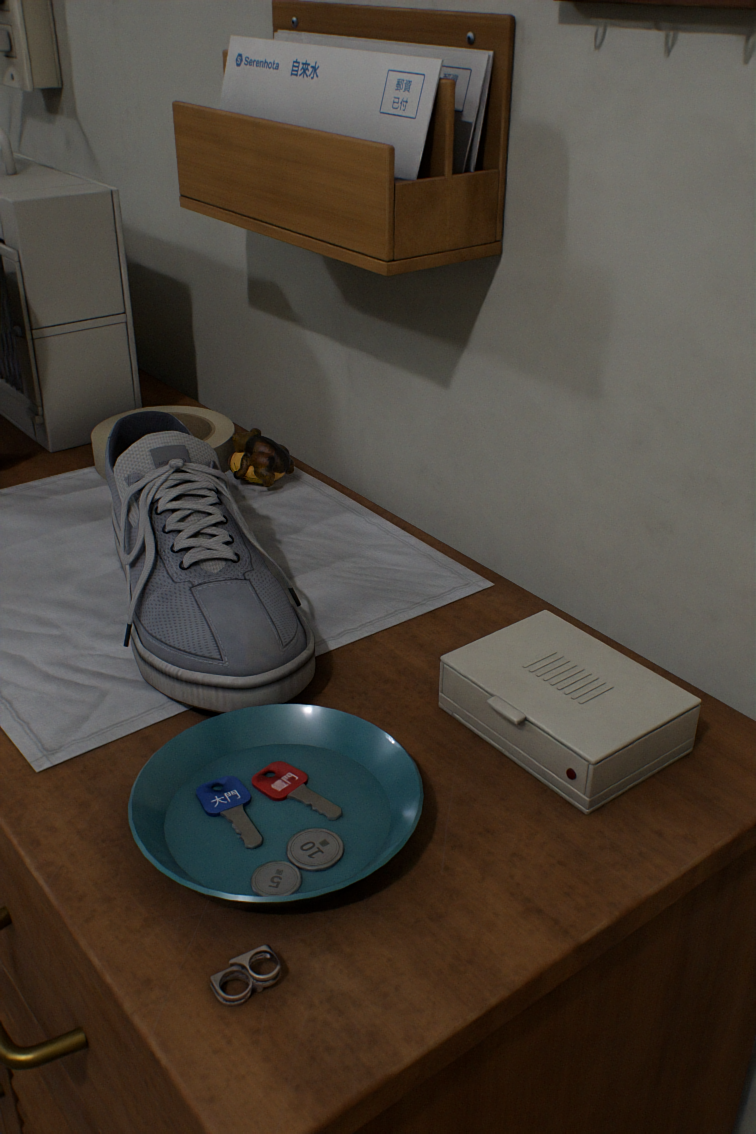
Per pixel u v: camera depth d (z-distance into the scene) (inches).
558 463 27.09
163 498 25.17
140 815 19.62
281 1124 15.25
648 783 21.54
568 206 24.42
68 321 34.01
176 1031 16.54
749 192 20.83
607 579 26.93
